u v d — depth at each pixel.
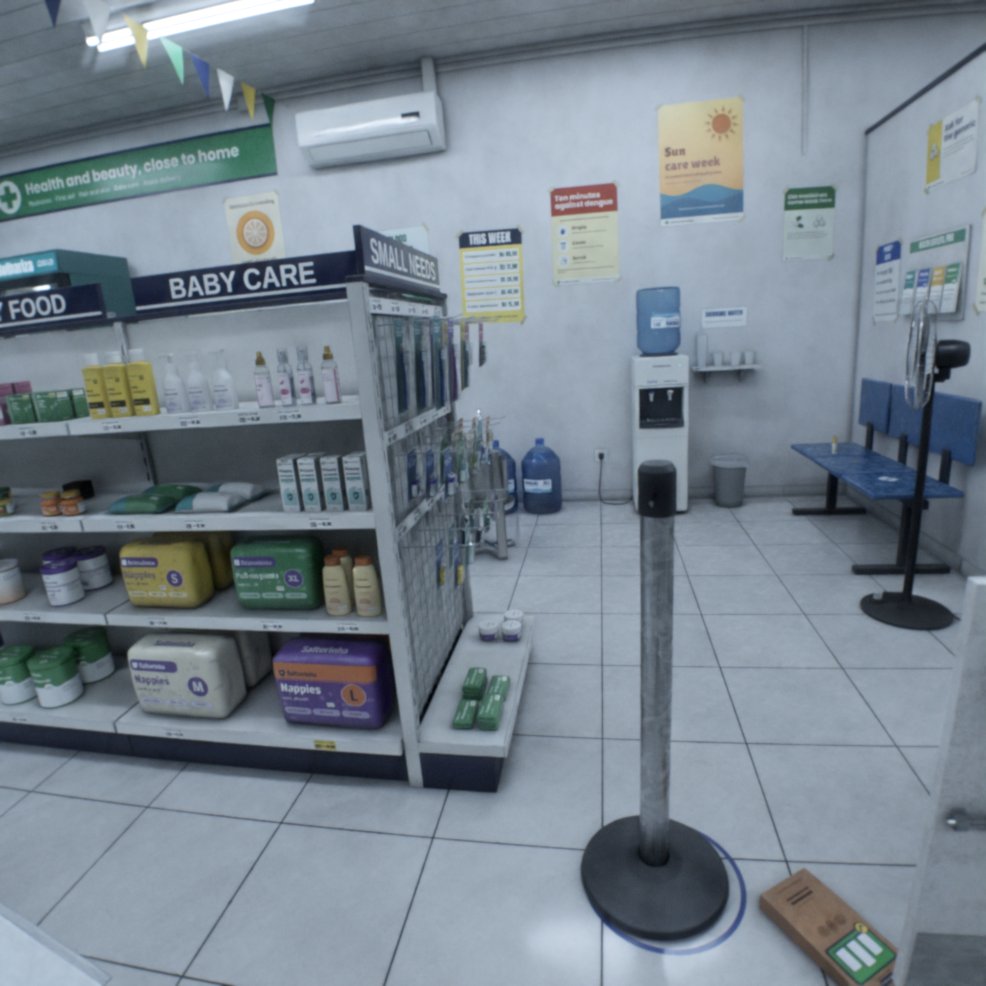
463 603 2.215
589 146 3.618
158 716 1.725
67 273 3.763
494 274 3.909
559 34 3.400
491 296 3.950
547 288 3.880
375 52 3.460
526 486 3.943
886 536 3.110
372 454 1.363
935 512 2.811
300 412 1.456
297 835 1.450
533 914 1.205
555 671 2.105
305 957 1.139
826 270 3.573
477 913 1.216
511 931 1.171
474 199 3.811
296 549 1.582
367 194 3.912
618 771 1.597
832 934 1.070
